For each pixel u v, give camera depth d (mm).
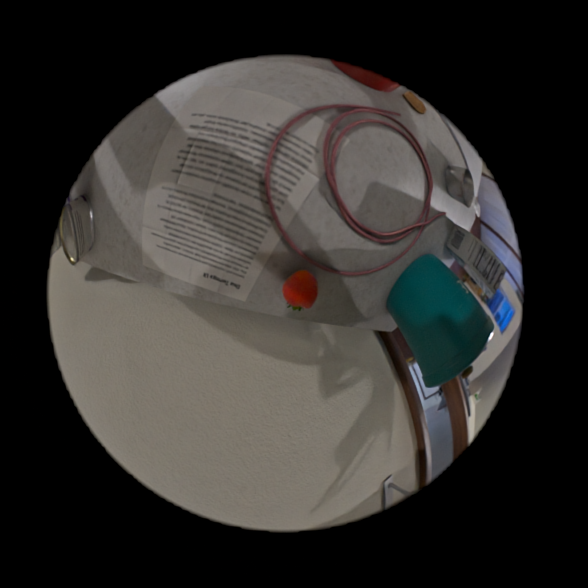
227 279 129
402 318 146
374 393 162
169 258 102
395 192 81
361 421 121
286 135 54
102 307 75
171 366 98
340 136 51
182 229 89
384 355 241
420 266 125
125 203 52
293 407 120
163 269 108
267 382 132
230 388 112
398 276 152
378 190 82
